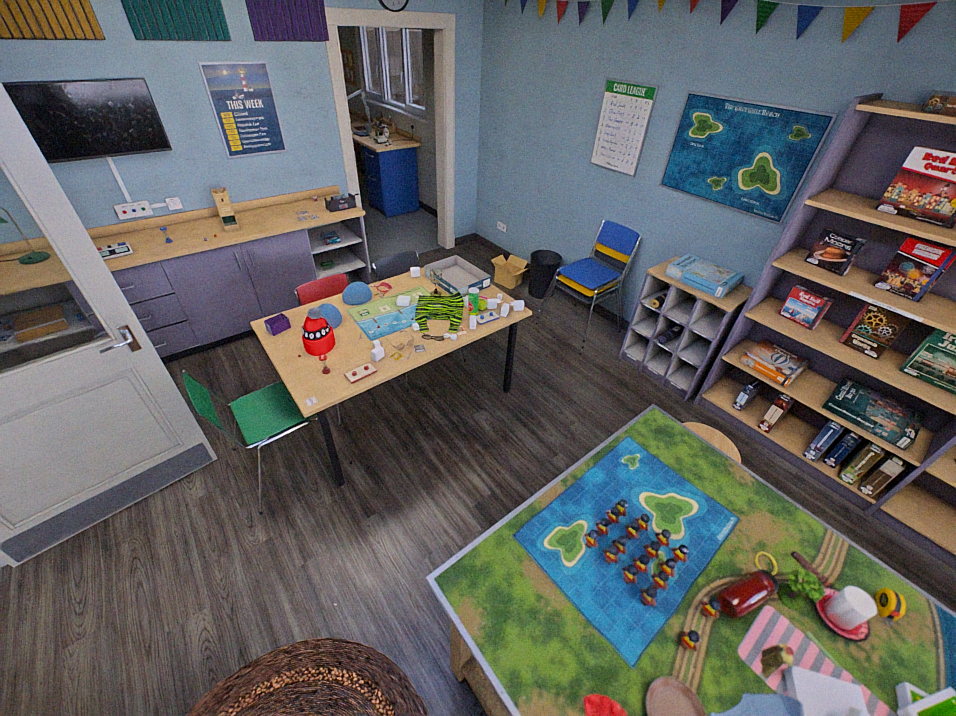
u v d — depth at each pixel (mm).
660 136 2982
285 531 2256
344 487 2477
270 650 1839
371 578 2088
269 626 1909
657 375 3296
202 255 2959
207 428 2774
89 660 1785
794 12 2203
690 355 3048
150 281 2842
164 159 2965
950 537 2253
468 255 4911
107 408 2016
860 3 2009
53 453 1944
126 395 2048
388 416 2922
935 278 1998
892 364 2253
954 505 2400
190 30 2688
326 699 1713
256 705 1692
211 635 1873
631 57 2945
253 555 2151
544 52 3489
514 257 4434
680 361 3241
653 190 3167
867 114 2064
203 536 2216
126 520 2266
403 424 2871
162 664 1784
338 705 1702
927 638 1198
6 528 1948
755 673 1116
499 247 4907
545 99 3650
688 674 1108
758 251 2747
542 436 2840
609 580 1284
